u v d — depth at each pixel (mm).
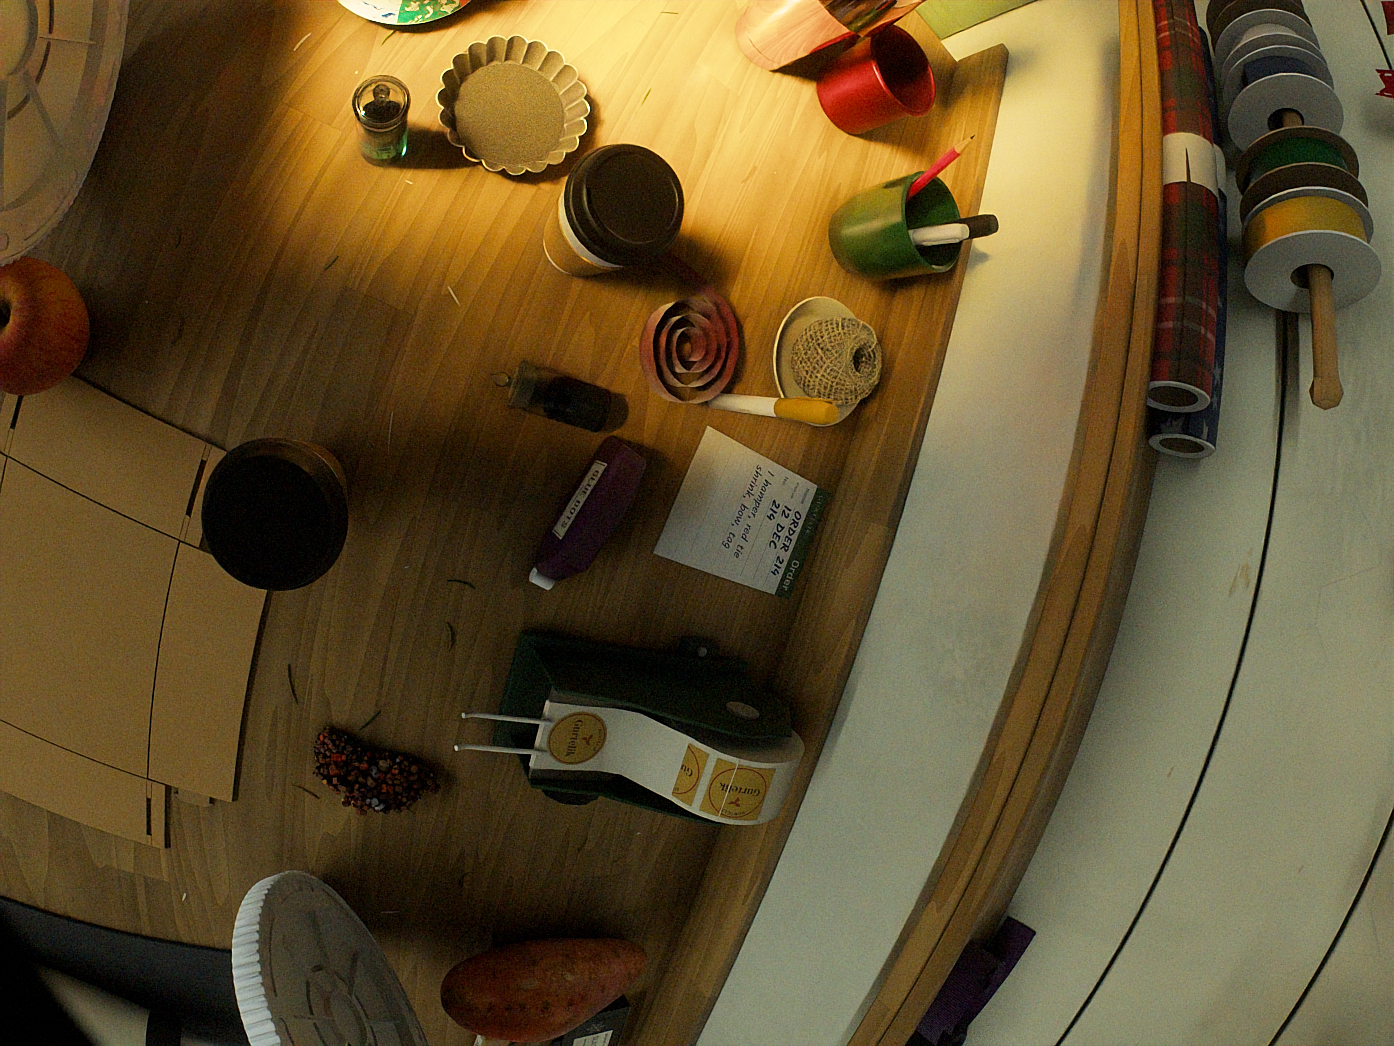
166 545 188
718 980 377
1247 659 217
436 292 283
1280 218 201
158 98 155
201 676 197
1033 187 462
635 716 314
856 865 359
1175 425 249
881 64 449
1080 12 473
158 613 182
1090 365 371
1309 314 238
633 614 383
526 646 322
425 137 264
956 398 458
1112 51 427
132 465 174
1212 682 227
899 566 444
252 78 190
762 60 394
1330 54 235
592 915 368
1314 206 185
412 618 285
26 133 83
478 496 310
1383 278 202
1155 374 229
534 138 304
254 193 206
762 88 411
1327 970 110
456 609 303
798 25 340
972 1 570
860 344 410
